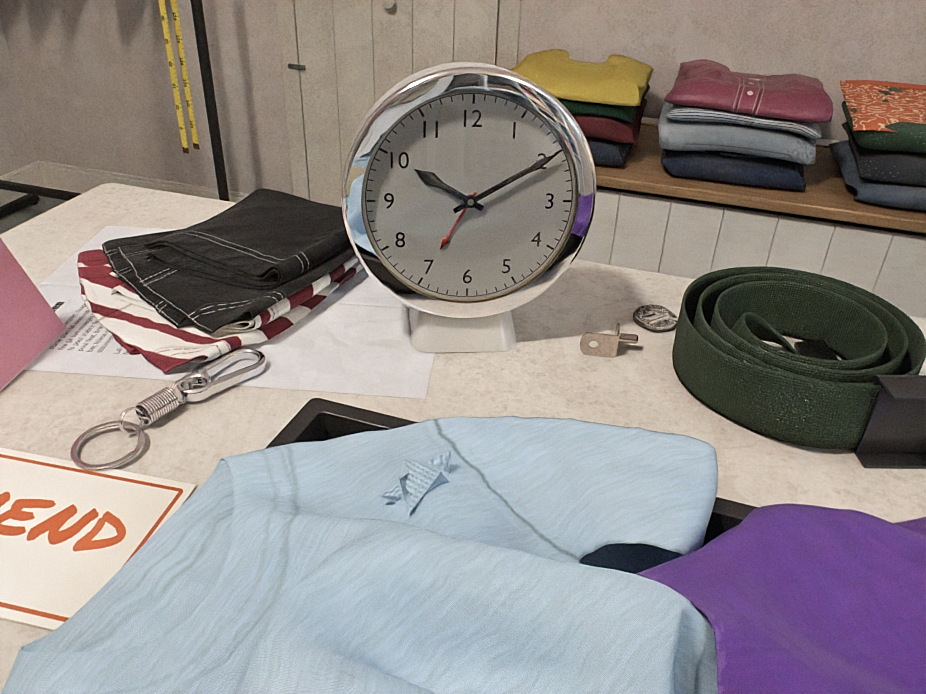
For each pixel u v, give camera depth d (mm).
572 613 192
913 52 1542
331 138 2053
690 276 1490
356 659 191
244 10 1957
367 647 199
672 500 253
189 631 222
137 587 232
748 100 1311
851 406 322
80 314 416
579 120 1423
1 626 249
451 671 201
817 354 394
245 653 208
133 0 2042
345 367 380
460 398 362
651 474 263
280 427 340
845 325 392
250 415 347
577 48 1747
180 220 525
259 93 2066
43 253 478
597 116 1422
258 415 347
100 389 360
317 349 393
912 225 1292
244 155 2184
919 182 1281
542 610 195
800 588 234
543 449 284
